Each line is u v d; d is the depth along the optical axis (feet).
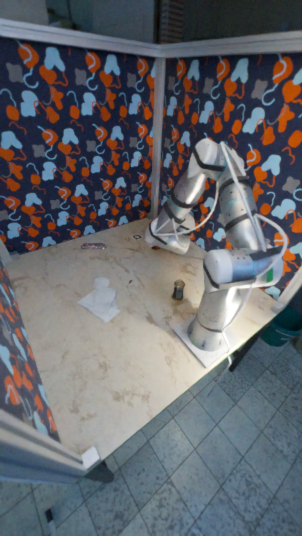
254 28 5.009
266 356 5.389
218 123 3.072
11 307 2.589
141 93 3.569
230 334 2.863
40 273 3.621
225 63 2.691
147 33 5.374
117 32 6.108
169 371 2.503
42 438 1.100
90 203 4.183
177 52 3.032
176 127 3.730
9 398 1.293
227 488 3.587
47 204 3.721
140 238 4.575
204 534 3.207
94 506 3.362
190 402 4.525
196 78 3.082
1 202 3.304
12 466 0.877
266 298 3.451
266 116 2.547
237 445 4.022
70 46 2.753
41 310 3.057
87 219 4.349
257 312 3.227
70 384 2.344
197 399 4.576
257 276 1.846
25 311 3.030
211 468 3.763
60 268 3.740
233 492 3.555
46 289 3.359
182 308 3.212
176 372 2.498
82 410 2.167
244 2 4.961
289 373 5.095
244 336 2.905
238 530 3.253
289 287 3.016
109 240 4.461
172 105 3.618
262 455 3.932
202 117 3.244
